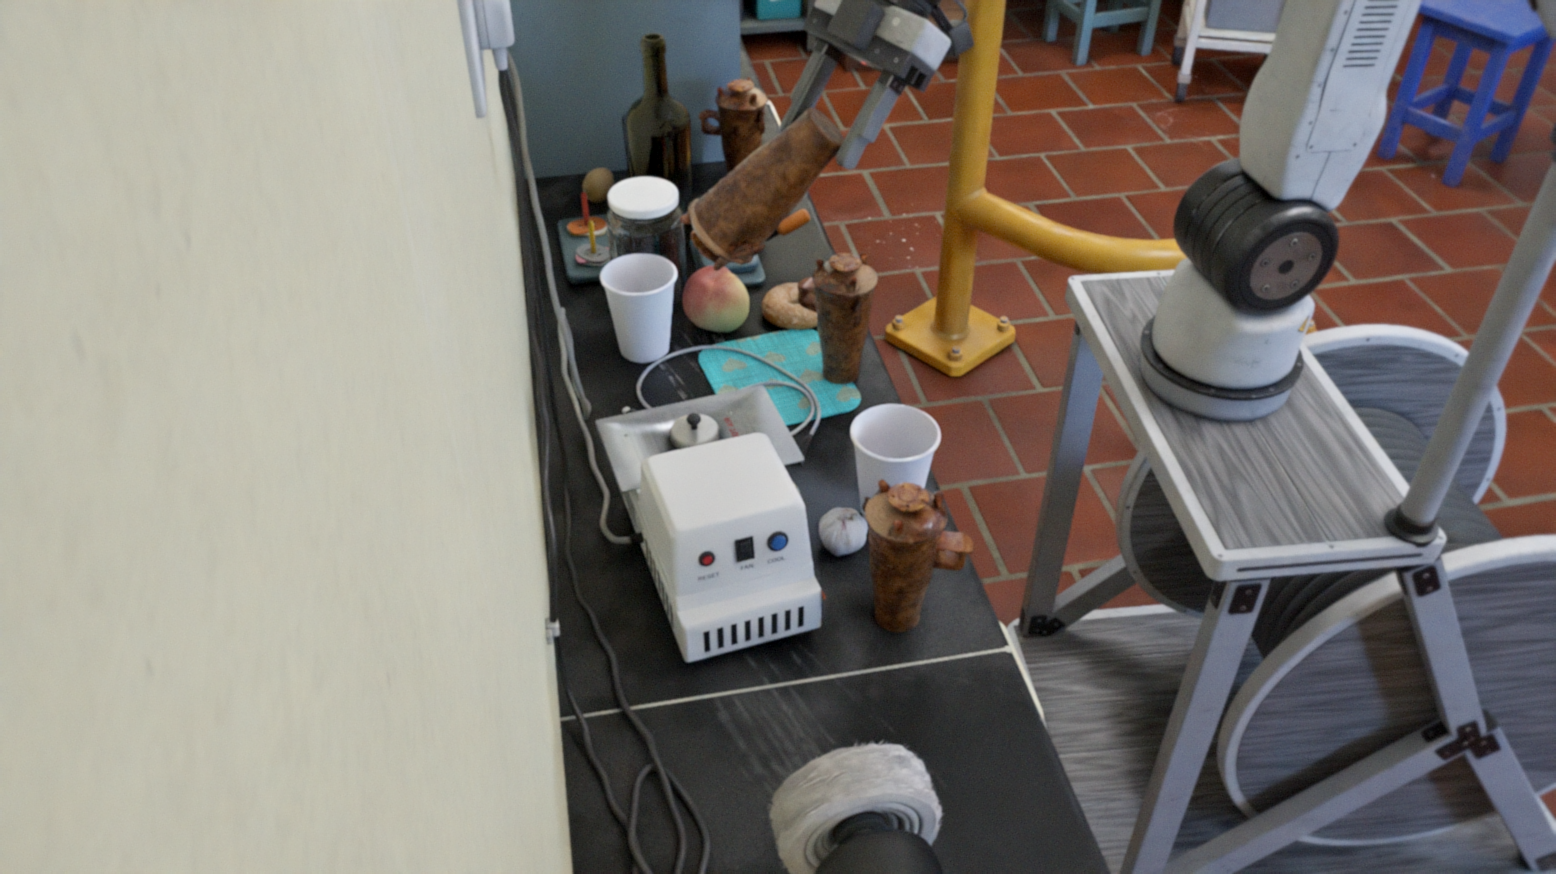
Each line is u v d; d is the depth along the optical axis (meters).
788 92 3.973
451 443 0.507
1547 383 2.829
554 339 1.566
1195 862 1.630
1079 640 2.045
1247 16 3.774
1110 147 3.700
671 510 1.120
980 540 2.437
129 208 0.159
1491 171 3.591
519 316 1.375
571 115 1.831
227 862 0.164
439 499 0.443
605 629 1.202
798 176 1.060
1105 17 4.067
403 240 0.434
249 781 0.178
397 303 0.398
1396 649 1.438
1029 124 3.808
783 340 1.561
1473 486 1.876
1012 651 1.210
